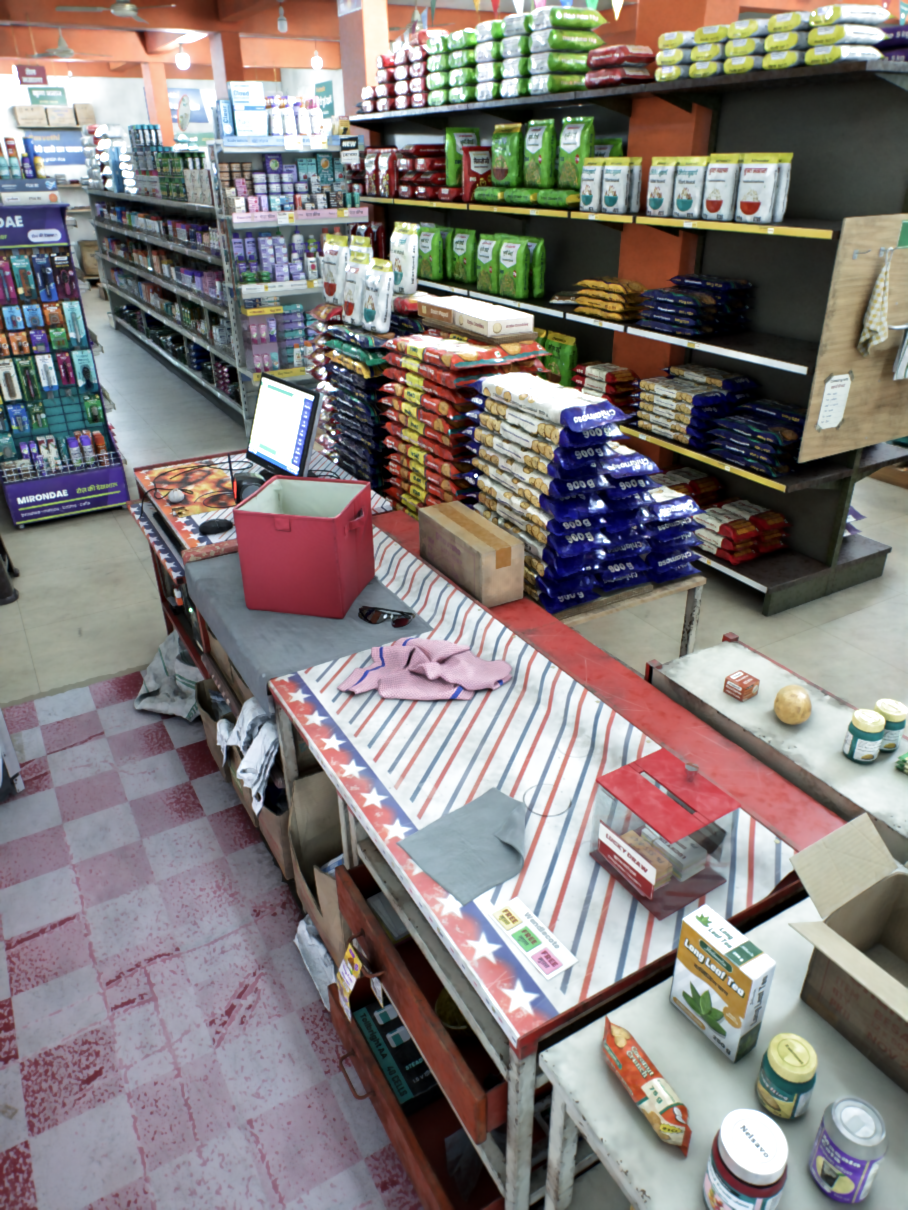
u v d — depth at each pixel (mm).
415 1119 1642
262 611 2213
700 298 3698
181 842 2560
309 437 2840
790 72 2981
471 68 4670
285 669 1961
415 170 5483
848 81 3182
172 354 7989
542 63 4109
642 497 2314
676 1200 958
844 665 3386
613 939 1276
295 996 2084
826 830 1475
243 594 2302
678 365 4163
